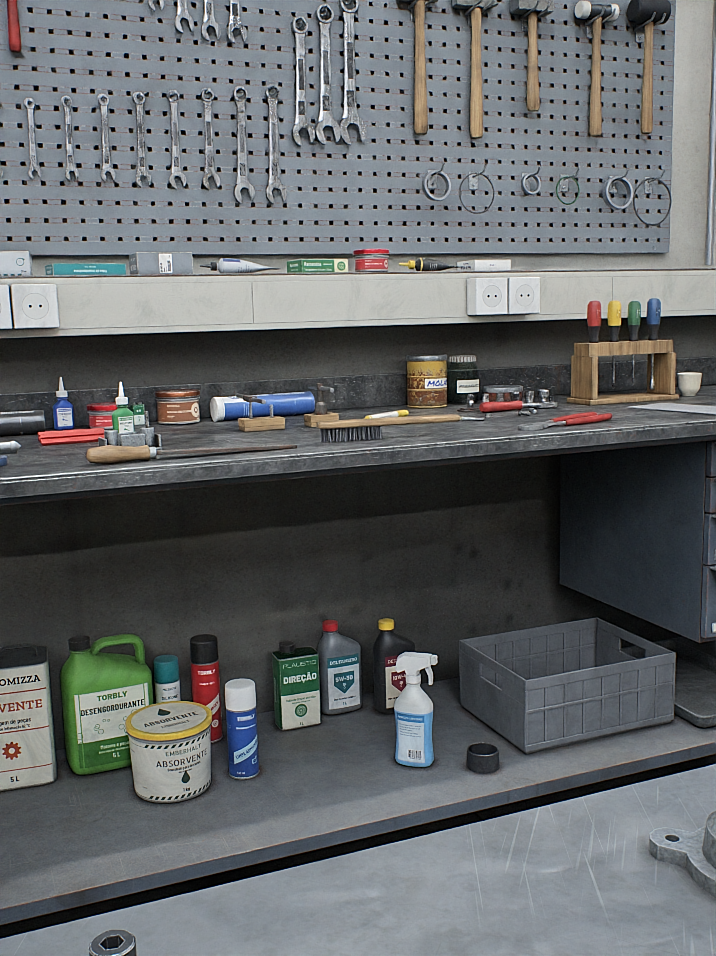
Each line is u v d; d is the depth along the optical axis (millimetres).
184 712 2045
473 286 2274
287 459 1645
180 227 2194
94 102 2089
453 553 2602
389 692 2371
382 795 1980
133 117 2123
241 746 2053
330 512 2452
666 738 2205
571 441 1853
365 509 2487
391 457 1716
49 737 2057
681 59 2647
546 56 2473
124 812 1940
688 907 448
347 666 2376
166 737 1937
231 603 2389
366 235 2362
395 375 2450
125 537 2268
